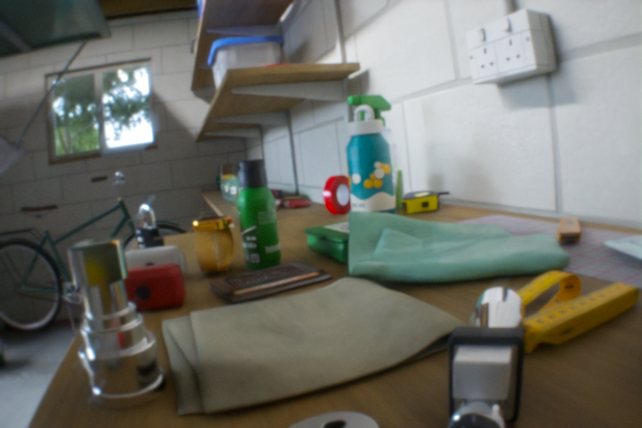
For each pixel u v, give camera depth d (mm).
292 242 637
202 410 198
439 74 831
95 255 201
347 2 1181
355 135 693
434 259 377
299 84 1221
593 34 470
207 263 472
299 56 1689
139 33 3108
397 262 379
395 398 199
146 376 210
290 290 402
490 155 724
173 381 233
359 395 206
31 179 2913
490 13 652
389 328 269
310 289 399
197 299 396
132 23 3082
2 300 2861
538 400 173
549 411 162
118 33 3052
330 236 499
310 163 1736
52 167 2967
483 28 613
